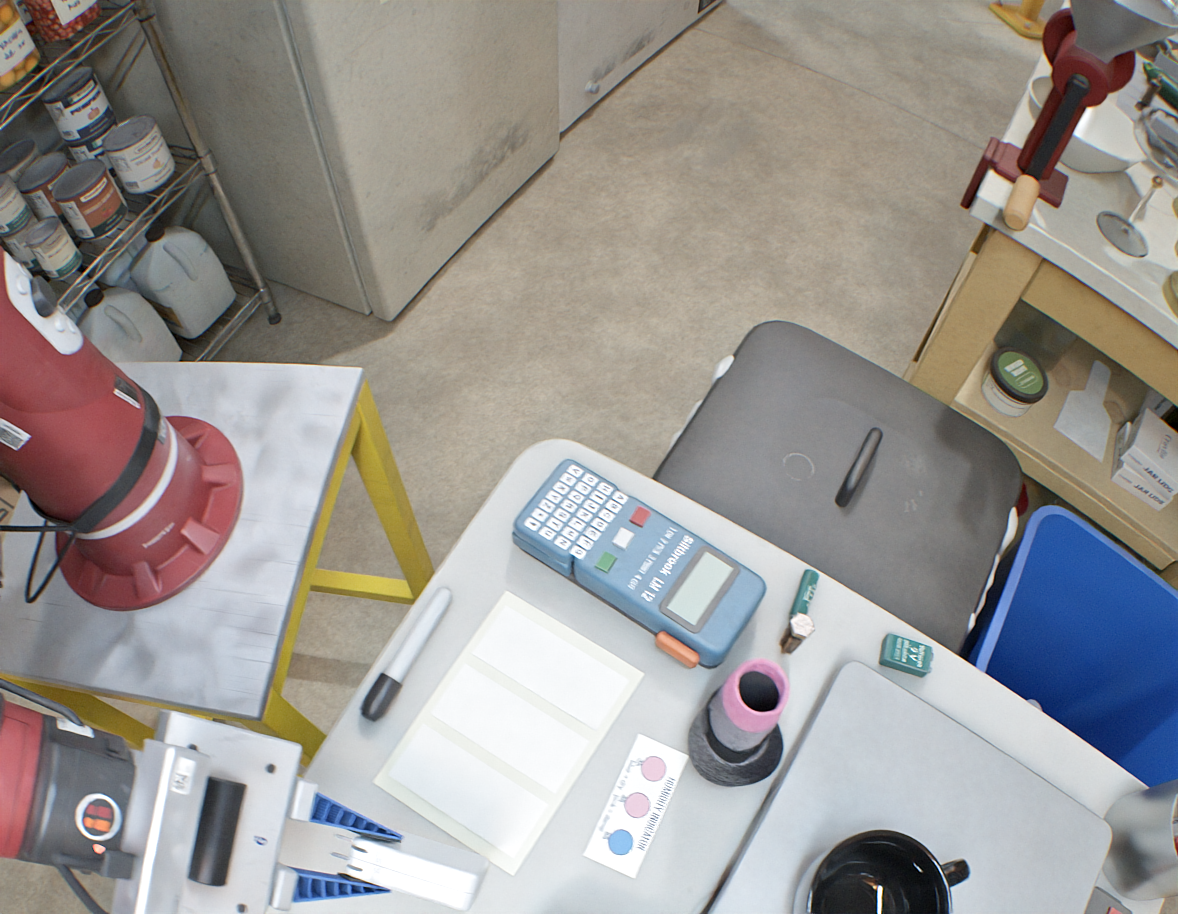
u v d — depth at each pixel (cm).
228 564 73.8
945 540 88.0
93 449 57.3
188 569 72.7
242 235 141.9
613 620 74.4
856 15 203.1
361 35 98.9
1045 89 67.3
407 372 165.6
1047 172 65.9
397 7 100.0
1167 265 67.0
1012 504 90.1
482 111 140.2
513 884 69.5
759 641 73.9
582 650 73.7
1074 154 65.6
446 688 73.1
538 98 153.1
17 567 74.5
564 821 70.6
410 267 156.6
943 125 188.0
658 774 71.3
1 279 41.4
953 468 90.0
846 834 65.5
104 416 56.8
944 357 94.8
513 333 167.5
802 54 195.0
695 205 176.7
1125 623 100.8
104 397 56.3
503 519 76.7
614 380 164.4
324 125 111.3
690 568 70.6
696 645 69.8
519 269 171.8
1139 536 103.0
